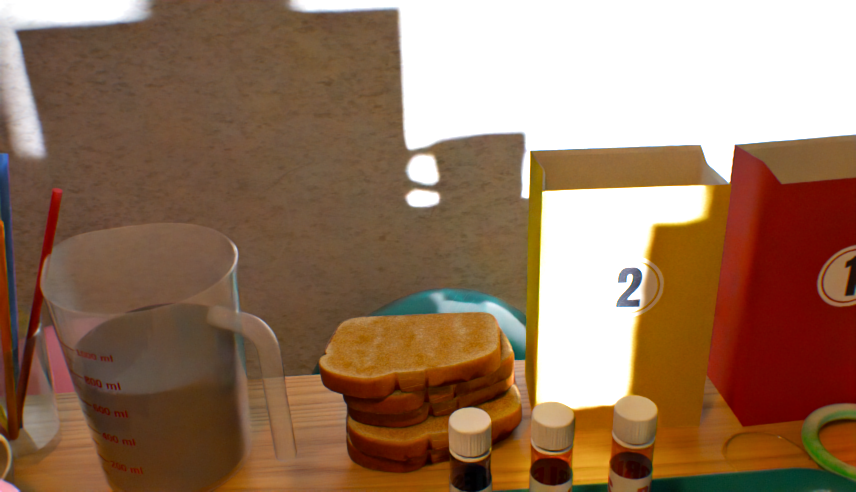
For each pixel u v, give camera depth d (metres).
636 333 0.621
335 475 0.627
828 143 0.633
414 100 1.053
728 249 0.653
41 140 1.047
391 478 0.622
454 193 1.110
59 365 0.893
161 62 1.015
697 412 0.651
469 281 1.168
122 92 1.027
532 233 0.648
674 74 1.059
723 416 0.665
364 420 0.623
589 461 0.629
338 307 1.173
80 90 1.023
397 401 0.602
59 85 1.019
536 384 0.642
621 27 1.030
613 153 0.631
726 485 0.588
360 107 1.053
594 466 0.625
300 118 1.055
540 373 0.636
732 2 1.025
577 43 1.035
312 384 0.720
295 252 1.133
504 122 1.073
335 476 0.626
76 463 0.649
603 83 1.059
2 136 1.042
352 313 1.179
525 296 1.184
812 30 1.046
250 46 1.013
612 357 0.630
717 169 1.118
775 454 0.628
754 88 1.073
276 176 1.085
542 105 1.066
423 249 1.143
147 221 1.101
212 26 1.000
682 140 1.098
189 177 1.079
